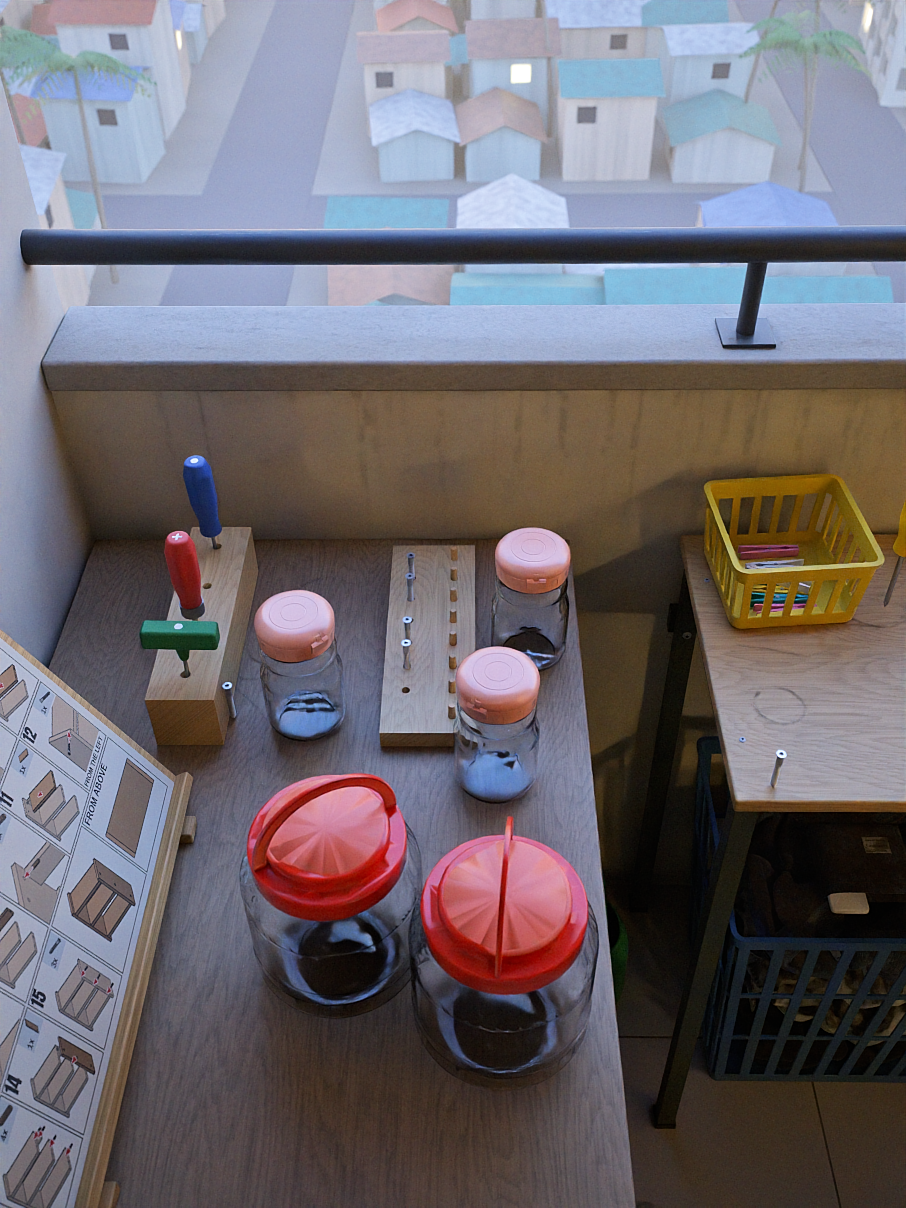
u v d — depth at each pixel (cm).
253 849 89.5
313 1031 99.9
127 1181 91.2
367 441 140.1
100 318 138.9
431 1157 92.3
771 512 146.9
